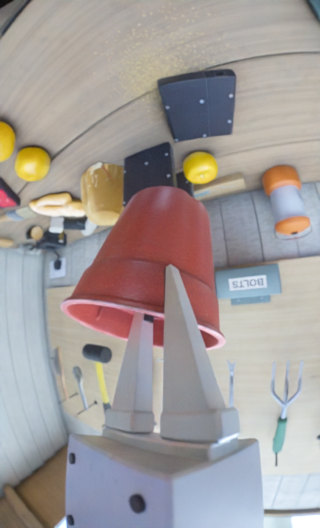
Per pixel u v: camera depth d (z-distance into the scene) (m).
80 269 0.737
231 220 0.481
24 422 0.593
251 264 0.441
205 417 0.051
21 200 0.368
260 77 0.139
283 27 0.064
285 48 0.089
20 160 0.207
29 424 0.612
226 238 0.485
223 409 0.053
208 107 0.183
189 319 0.090
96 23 0.069
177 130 0.226
